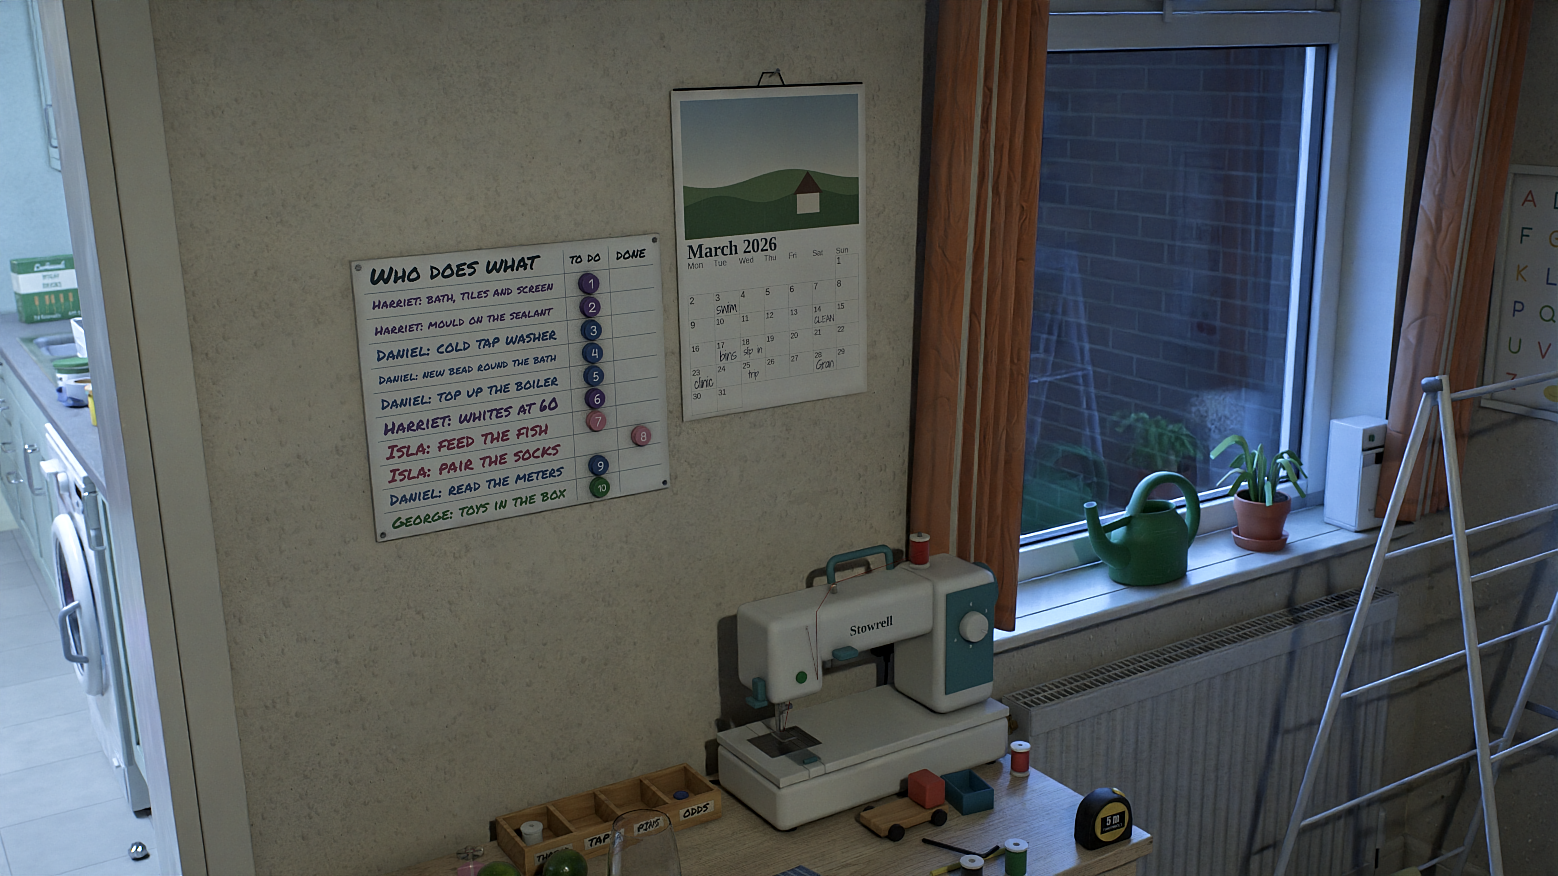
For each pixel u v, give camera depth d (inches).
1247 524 108.29
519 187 72.96
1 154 197.88
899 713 84.94
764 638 77.94
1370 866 117.44
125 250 63.65
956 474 86.18
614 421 78.03
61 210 203.02
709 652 84.60
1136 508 101.55
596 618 80.24
